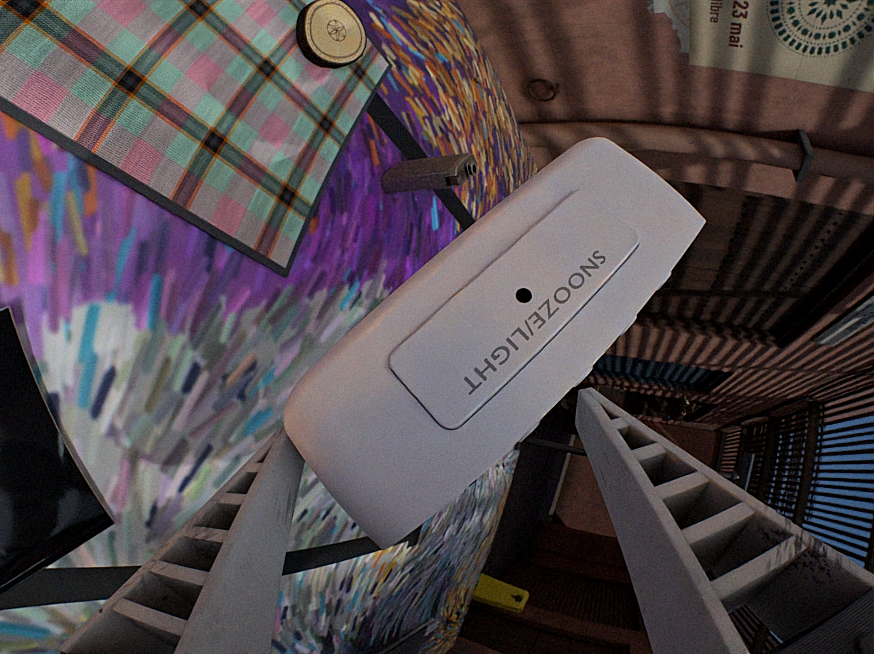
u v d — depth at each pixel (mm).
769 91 505
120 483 156
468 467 71
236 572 53
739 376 2486
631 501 60
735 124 659
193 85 159
